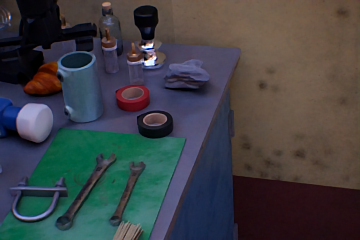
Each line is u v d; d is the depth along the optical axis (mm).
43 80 1320
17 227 1054
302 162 1558
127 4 1453
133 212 1063
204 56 1405
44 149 1202
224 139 1420
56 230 1043
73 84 1213
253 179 1616
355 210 1592
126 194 1088
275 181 1603
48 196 1102
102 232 1034
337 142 1507
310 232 1659
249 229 1701
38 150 1201
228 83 1339
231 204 1555
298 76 1445
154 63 1378
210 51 1419
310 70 1431
